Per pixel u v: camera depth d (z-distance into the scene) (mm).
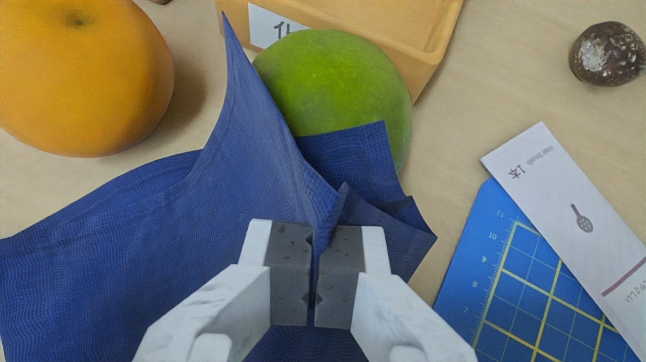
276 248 83
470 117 214
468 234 188
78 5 136
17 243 160
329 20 170
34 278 156
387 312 72
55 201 174
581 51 219
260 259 80
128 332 147
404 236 135
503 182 195
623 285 180
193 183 168
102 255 165
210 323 67
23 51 126
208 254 147
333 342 117
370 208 113
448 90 218
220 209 151
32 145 148
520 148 203
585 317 180
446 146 206
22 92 129
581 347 175
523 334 174
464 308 176
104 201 175
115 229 170
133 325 148
